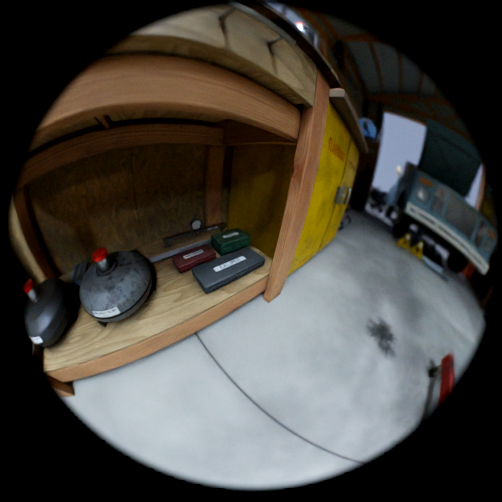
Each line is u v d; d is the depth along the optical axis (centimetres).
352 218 224.5
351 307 60.9
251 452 10.4
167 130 39.7
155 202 58.5
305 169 33.0
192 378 30.1
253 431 17.3
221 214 91.2
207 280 43.8
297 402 25.8
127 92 6.0
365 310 58.6
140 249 56.4
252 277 52.7
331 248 113.4
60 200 21.1
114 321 23.6
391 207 356.0
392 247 142.1
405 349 33.2
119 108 7.4
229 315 54.0
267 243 74.0
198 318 37.7
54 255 23.5
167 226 69.0
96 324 22.0
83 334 17.0
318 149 32.8
